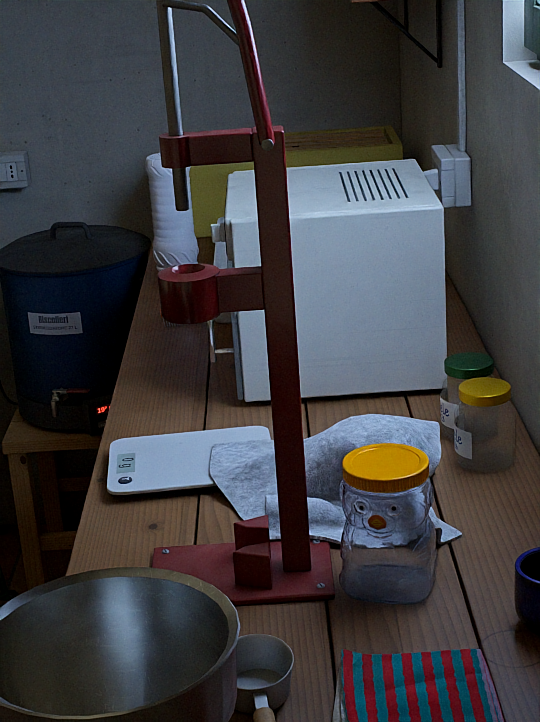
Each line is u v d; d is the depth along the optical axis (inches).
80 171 126.21
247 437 69.73
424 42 103.70
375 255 72.20
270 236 51.37
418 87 109.71
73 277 113.97
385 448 55.18
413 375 74.75
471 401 64.27
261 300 52.38
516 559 51.90
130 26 121.50
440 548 58.51
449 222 96.14
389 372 74.66
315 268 72.40
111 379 118.10
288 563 56.52
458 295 92.36
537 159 63.00
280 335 52.83
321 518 60.45
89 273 114.11
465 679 48.17
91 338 116.17
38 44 121.91
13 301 117.00
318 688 49.11
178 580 29.51
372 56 122.86
